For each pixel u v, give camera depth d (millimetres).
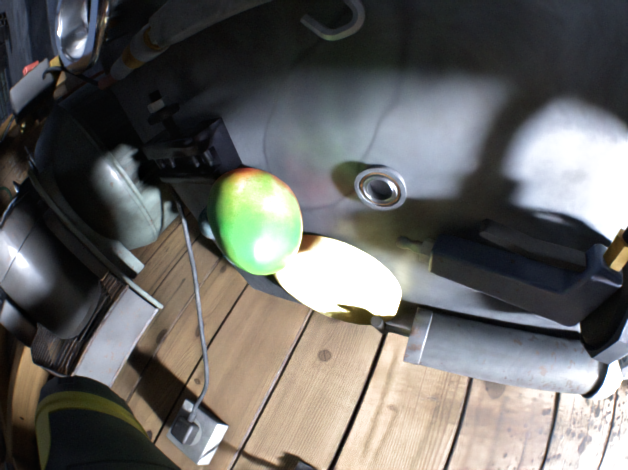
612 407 176
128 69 126
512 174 117
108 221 328
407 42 90
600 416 180
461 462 230
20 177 1247
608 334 85
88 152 256
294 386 356
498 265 142
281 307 458
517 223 139
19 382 263
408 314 295
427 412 289
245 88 140
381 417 299
